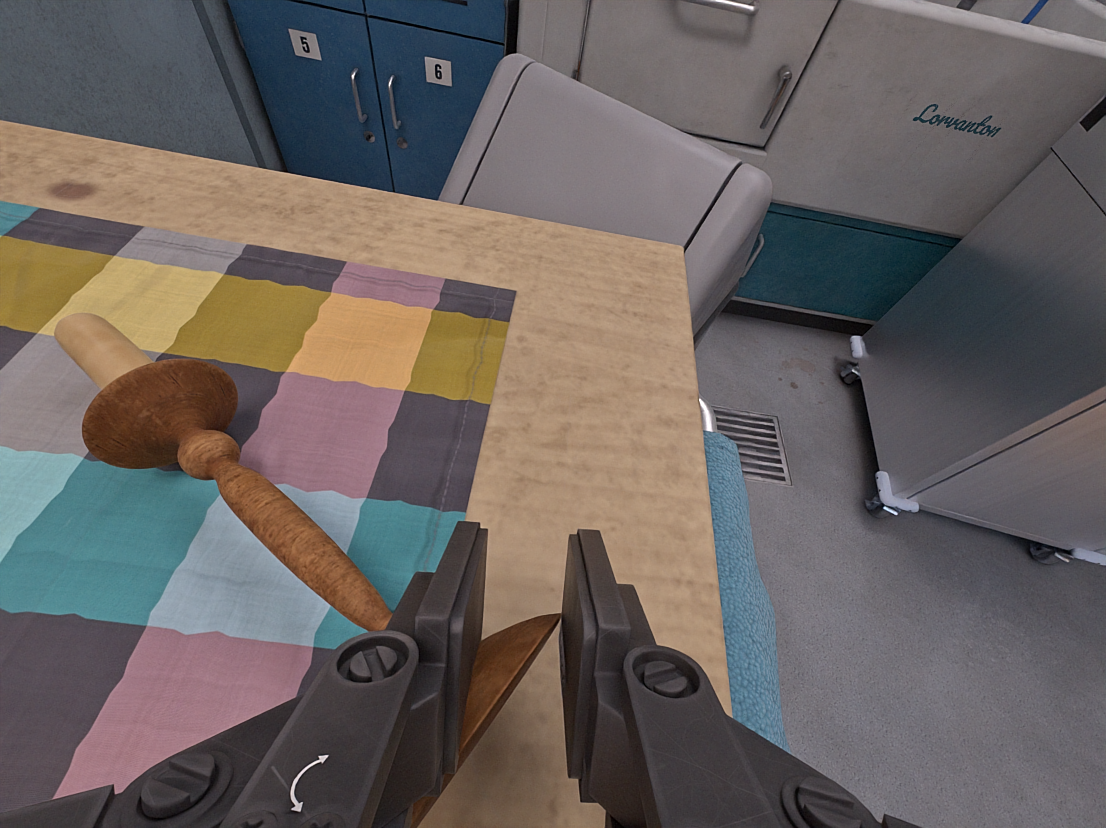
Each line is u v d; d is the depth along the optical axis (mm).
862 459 1342
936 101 989
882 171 1118
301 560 117
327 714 53
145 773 50
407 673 61
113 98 792
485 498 167
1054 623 1143
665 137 459
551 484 174
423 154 1223
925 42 910
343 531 153
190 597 136
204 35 962
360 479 163
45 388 166
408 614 82
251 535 148
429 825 117
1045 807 922
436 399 186
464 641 75
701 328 634
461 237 246
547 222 264
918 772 924
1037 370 873
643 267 253
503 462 176
